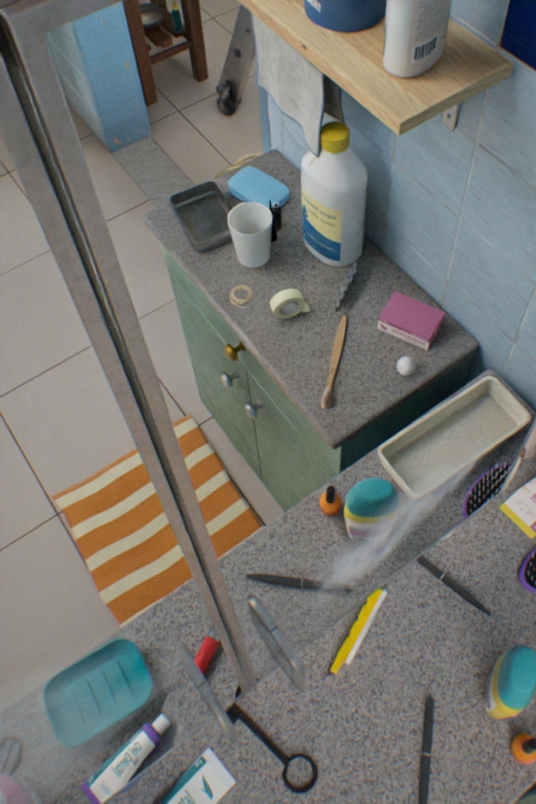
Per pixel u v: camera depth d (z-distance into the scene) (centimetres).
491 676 93.3
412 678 100.0
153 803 92.5
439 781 93.4
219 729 97.0
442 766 94.3
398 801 92.3
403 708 98.0
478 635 102.9
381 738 96.1
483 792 92.7
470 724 96.9
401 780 93.5
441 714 97.6
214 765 94.5
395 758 94.9
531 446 113.5
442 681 99.7
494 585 106.6
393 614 104.6
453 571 107.8
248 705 98.5
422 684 99.6
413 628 103.5
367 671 100.6
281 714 97.8
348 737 96.2
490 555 109.0
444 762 94.5
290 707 98.3
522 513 112.1
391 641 102.6
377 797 92.6
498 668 90.9
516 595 105.8
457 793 92.7
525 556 108.8
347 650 100.9
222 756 95.3
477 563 108.4
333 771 94.2
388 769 94.2
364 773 94.0
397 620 104.1
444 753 95.1
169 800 91.0
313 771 93.6
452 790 92.8
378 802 92.3
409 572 107.8
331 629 103.6
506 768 94.1
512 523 111.6
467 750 95.2
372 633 103.2
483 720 97.1
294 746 95.8
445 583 106.1
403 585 106.8
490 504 113.3
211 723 97.4
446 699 98.5
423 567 107.4
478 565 108.2
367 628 102.4
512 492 114.3
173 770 94.5
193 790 92.5
